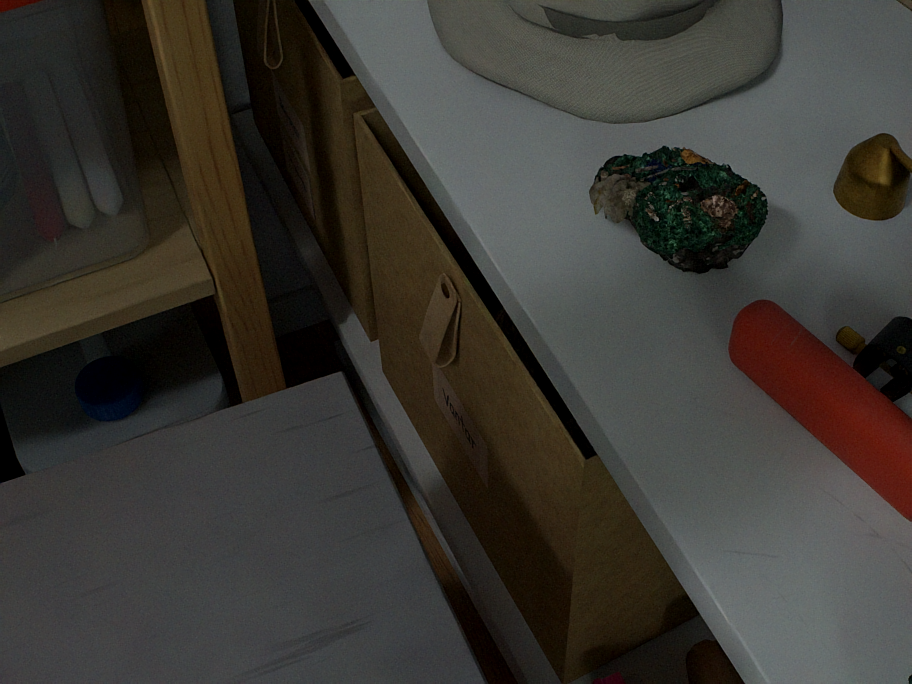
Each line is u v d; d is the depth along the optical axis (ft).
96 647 1.754
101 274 2.797
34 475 1.928
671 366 1.557
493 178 1.749
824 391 1.433
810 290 1.656
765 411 1.523
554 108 1.854
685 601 2.756
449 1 1.982
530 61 1.864
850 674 1.310
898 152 1.682
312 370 4.738
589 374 1.541
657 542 1.455
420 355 2.794
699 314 1.615
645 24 1.848
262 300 2.941
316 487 1.955
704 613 1.397
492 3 1.931
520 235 1.682
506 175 1.755
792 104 1.900
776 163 1.811
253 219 4.361
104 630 1.772
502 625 2.821
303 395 2.066
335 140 2.843
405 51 1.919
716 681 2.441
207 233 2.700
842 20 2.053
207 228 2.688
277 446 1.998
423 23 1.968
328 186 3.100
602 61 1.859
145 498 1.918
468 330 2.363
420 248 2.461
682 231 1.579
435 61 1.908
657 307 1.617
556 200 1.730
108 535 1.872
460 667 1.782
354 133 2.744
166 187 2.987
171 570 1.843
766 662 1.313
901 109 1.914
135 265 2.821
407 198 2.414
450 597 4.177
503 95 1.866
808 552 1.402
